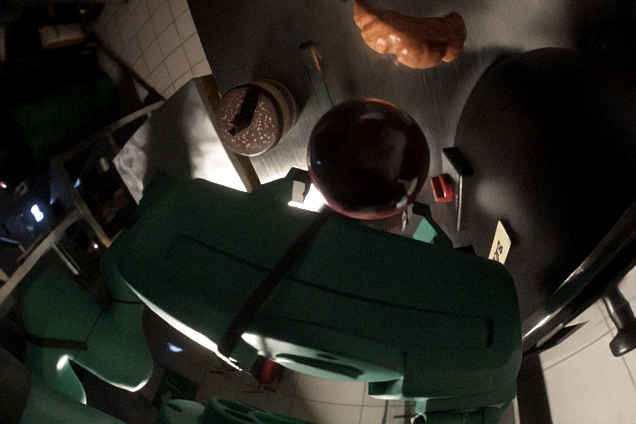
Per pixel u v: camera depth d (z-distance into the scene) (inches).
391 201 4.44
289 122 9.36
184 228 3.23
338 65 8.98
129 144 12.94
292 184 5.39
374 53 8.33
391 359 1.98
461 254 3.79
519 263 3.98
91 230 24.94
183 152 12.72
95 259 90.44
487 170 6.05
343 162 4.15
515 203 4.43
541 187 3.41
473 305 2.90
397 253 3.60
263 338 2.08
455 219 8.79
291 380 39.46
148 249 2.60
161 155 13.15
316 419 30.10
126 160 14.09
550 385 9.78
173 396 32.97
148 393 35.27
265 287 2.34
